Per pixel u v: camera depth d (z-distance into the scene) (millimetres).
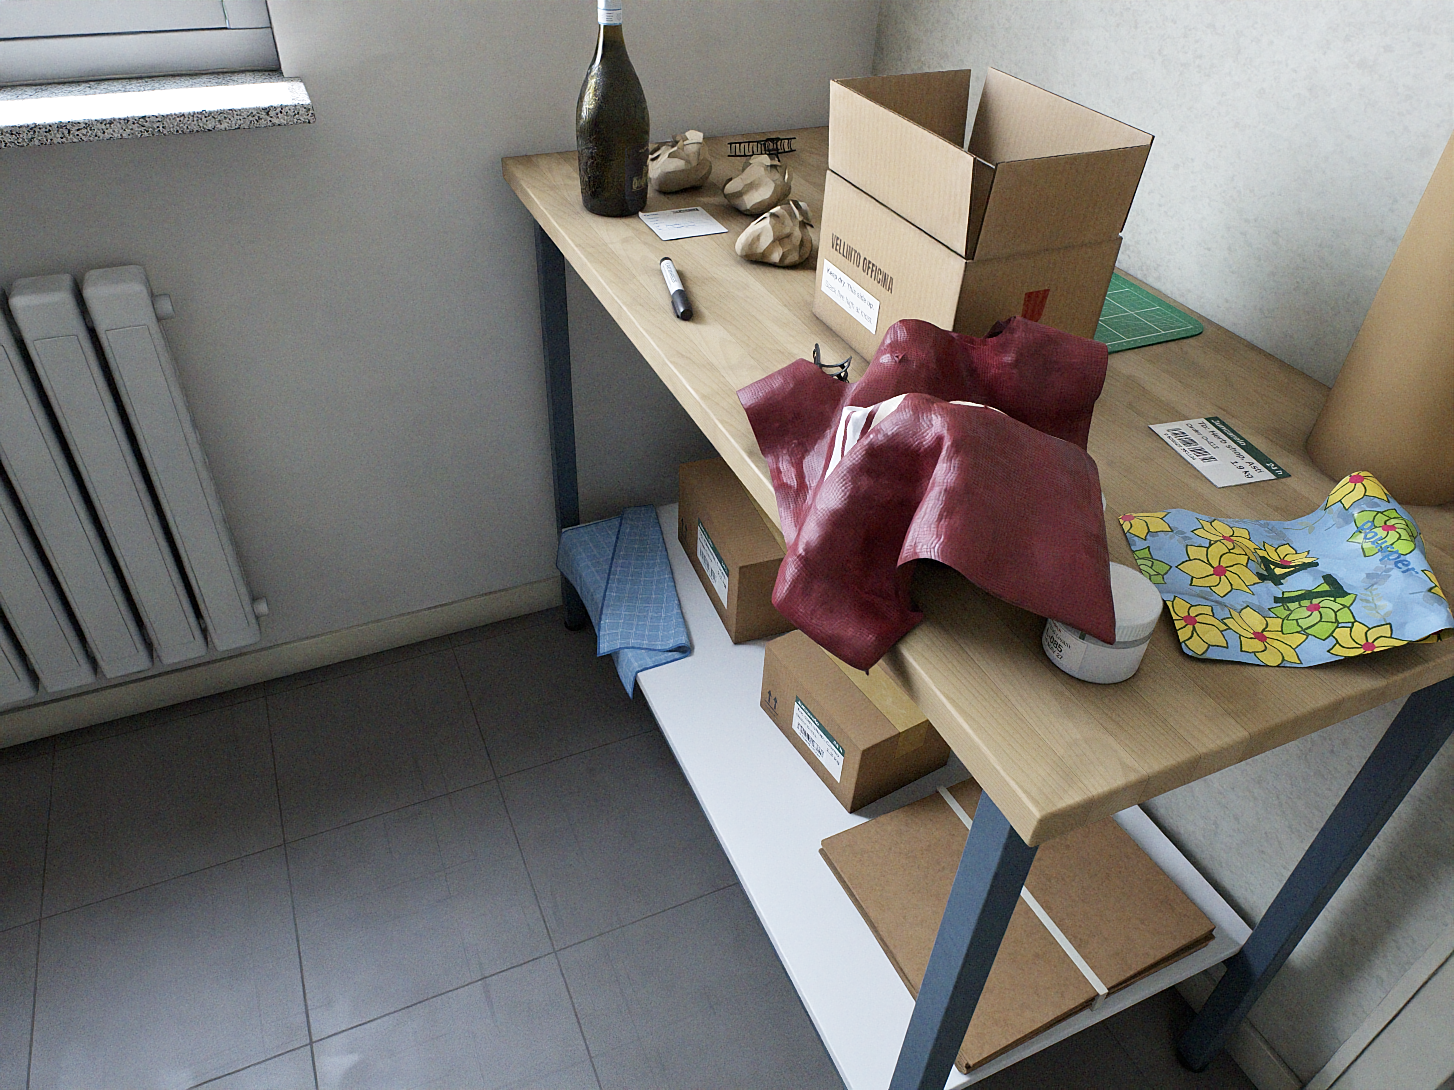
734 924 1485
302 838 1571
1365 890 1121
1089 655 659
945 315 873
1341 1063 1182
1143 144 848
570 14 1395
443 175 1451
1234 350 1062
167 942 1430
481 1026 1354
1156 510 830
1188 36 1084
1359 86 931
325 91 1327
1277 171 1025
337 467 1650
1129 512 827
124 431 1374
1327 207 985
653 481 1939
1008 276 859
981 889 726
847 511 700
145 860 1531
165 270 1374
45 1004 1356
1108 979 1132
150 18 1247
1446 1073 1062
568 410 1661
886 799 1360
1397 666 696
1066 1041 1368
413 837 1580
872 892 1207
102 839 1557
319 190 1395
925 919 1182
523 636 1940
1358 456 852
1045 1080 1327
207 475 1459
